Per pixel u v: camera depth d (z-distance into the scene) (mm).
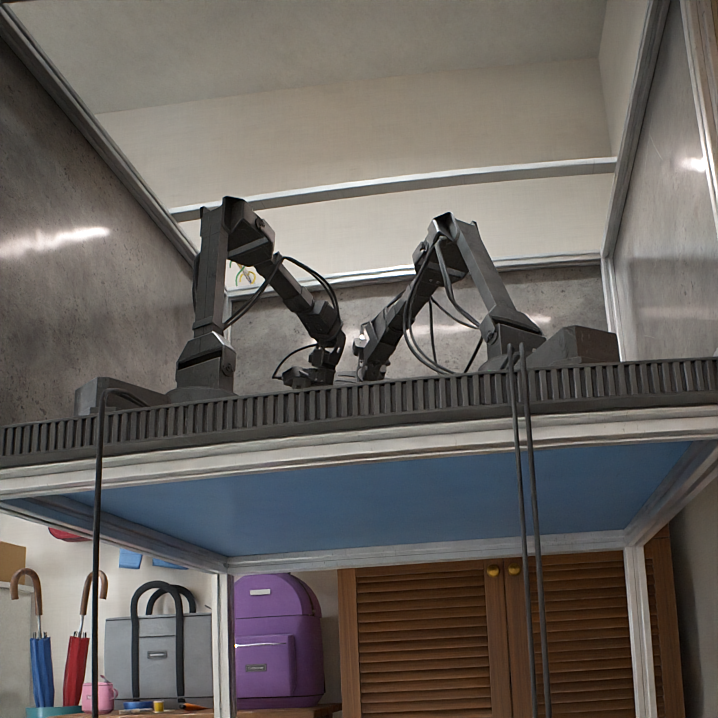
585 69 2293
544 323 1709
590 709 1677
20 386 990
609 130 2232
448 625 1727
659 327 1269
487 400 735
